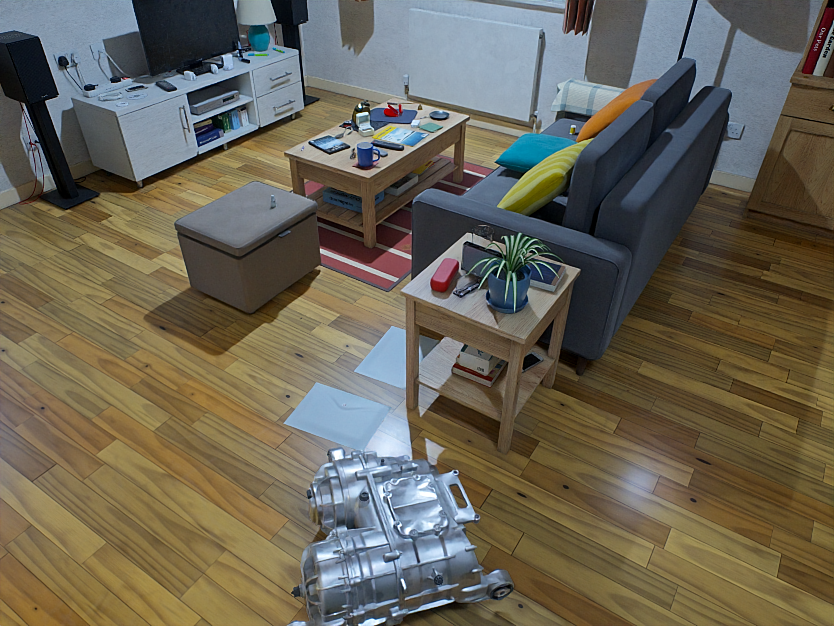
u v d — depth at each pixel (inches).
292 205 110.19
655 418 91.80
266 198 112.66
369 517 67.43
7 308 111.41
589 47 153.62
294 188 131.50
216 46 160.00
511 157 115.15
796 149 126.84
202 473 83.24
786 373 99.74
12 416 90.99
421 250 100.60
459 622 67.84
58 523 77.06
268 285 109.49
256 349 103.21
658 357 102.52
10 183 140.38
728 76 140.29
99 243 129.14
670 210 102.94
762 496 81.13
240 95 167.93
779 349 104.38
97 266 122.35
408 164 129.81
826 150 124.04
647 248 95.44
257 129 179.09
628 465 84.92
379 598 61.75
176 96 146.71
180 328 107.38
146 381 97.01
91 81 147.98
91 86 141.47
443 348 94.28
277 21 181.92
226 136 165.05
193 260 109.10
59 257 124.79
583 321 90.02
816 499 80.83
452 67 173.77
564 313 87.23
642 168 92.16
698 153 106.64
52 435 88.22
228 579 71.50
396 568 62.25
